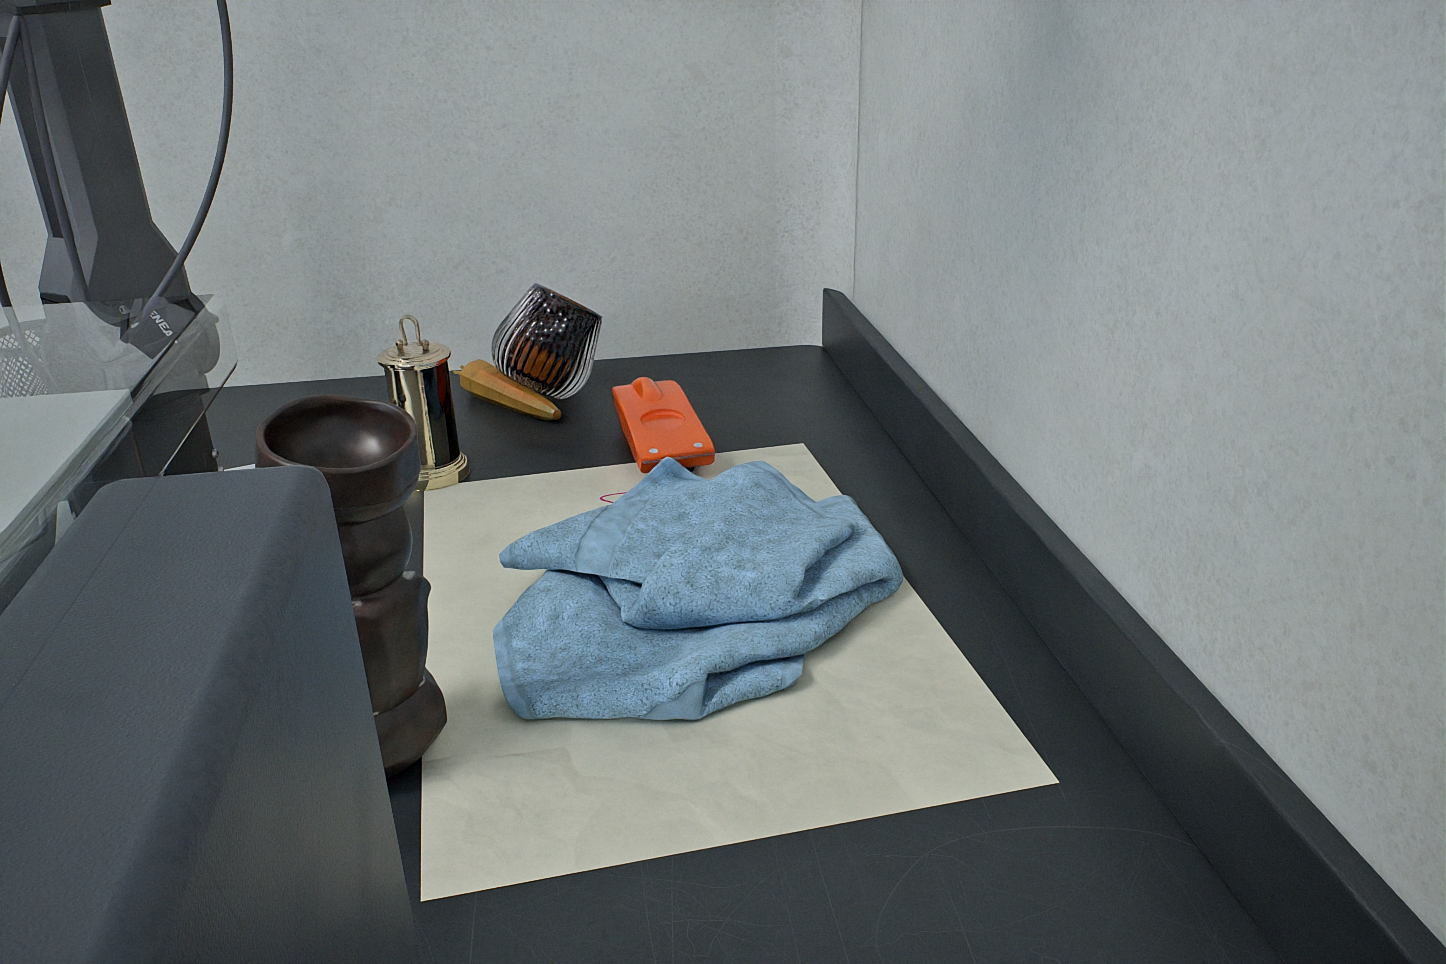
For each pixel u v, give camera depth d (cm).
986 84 70.0
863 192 99.2
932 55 79.0
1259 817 44.8
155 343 68.6
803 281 110.2
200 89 94.9
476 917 47.2
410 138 99.2
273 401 101.8
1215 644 50.1
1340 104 39.3
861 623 66.7
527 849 50.6
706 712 58.4
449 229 103.0
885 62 89.7
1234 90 45.2
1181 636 52.9
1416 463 37.3
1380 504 39.1
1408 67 36.1
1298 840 42.4
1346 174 39.3
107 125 65.1
